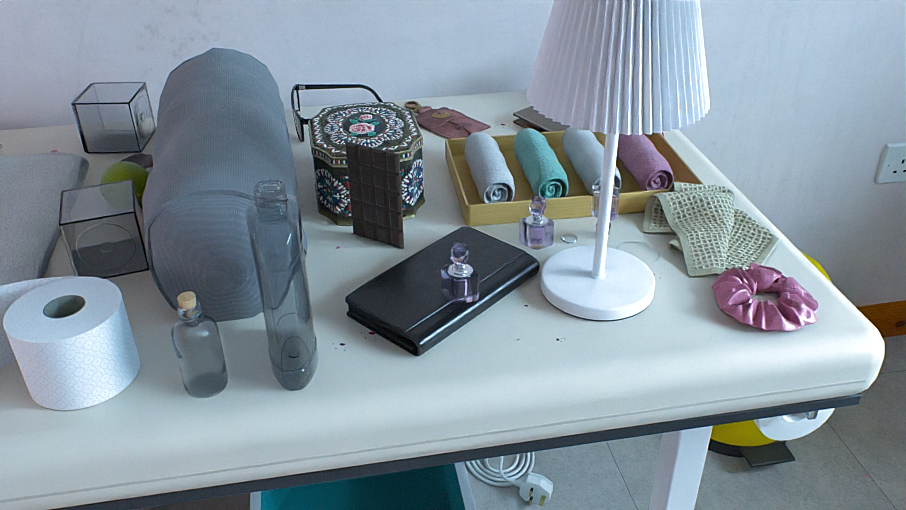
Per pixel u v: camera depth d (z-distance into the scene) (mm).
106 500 727
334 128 996
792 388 807
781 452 1532
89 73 1252
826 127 1555
